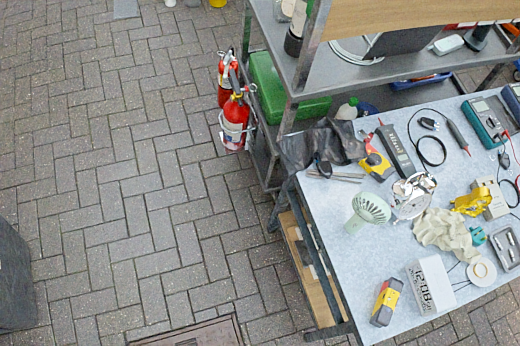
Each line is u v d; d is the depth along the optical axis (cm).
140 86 217.1
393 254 99.5
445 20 100.4
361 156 108.0
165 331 160.7
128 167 193.6
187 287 169.2
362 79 114.6
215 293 168.9
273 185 175.6
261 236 182.0
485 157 115.3
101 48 227.7
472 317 170.0
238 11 249.6
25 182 186.0
